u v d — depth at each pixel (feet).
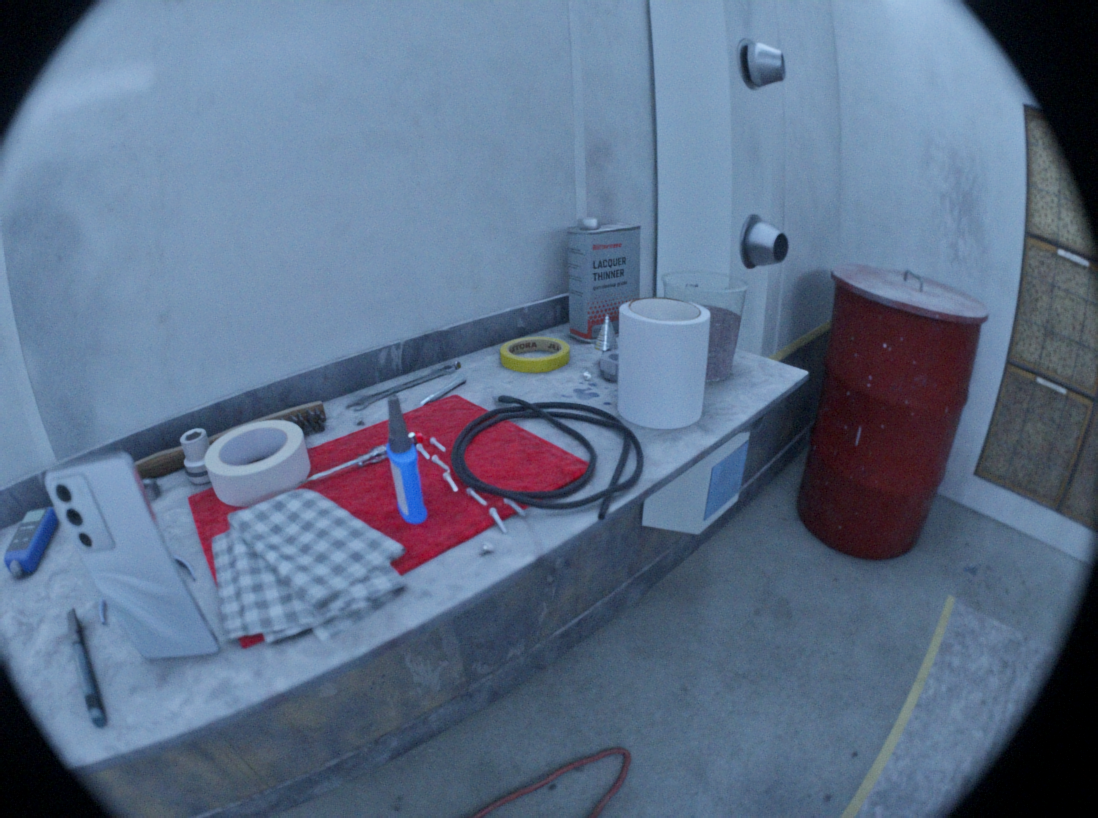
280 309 2.086
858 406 4.648
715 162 3.107
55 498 0.731
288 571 1.170
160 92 1.395
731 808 2.796
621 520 4.312
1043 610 3.397
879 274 4.896
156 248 1.631
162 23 1.254
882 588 4.552
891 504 4.631
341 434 1.992
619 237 2.627
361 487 1.643
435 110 2.233
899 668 3.572
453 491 1.614
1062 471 4.016
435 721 3.544
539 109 2.600
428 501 1.570
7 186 1.049
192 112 1.526
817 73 4.718
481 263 2.698
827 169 5.403
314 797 2.940
